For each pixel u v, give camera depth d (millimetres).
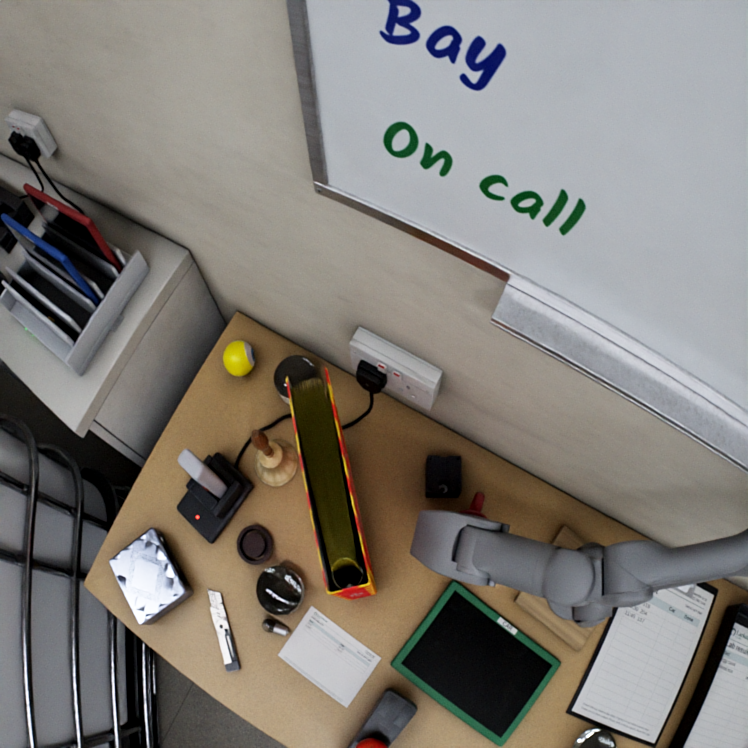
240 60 465
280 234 728
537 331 506
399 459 966
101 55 552
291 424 993
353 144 480
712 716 741
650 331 461
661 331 451
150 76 551
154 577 844
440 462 919
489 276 561
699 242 345
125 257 931
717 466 584
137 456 1057
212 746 1377
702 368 452
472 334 677
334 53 392
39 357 877
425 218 519
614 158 337
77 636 1018
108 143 758
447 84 367
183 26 451
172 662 829
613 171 347
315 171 538
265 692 814
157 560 855
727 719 733
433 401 864
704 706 753
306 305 881
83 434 850
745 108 236
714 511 677
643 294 429
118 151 765
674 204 334
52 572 981
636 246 391
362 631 856
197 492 890
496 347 671
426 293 657
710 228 328
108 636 1227
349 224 621
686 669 789
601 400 630
